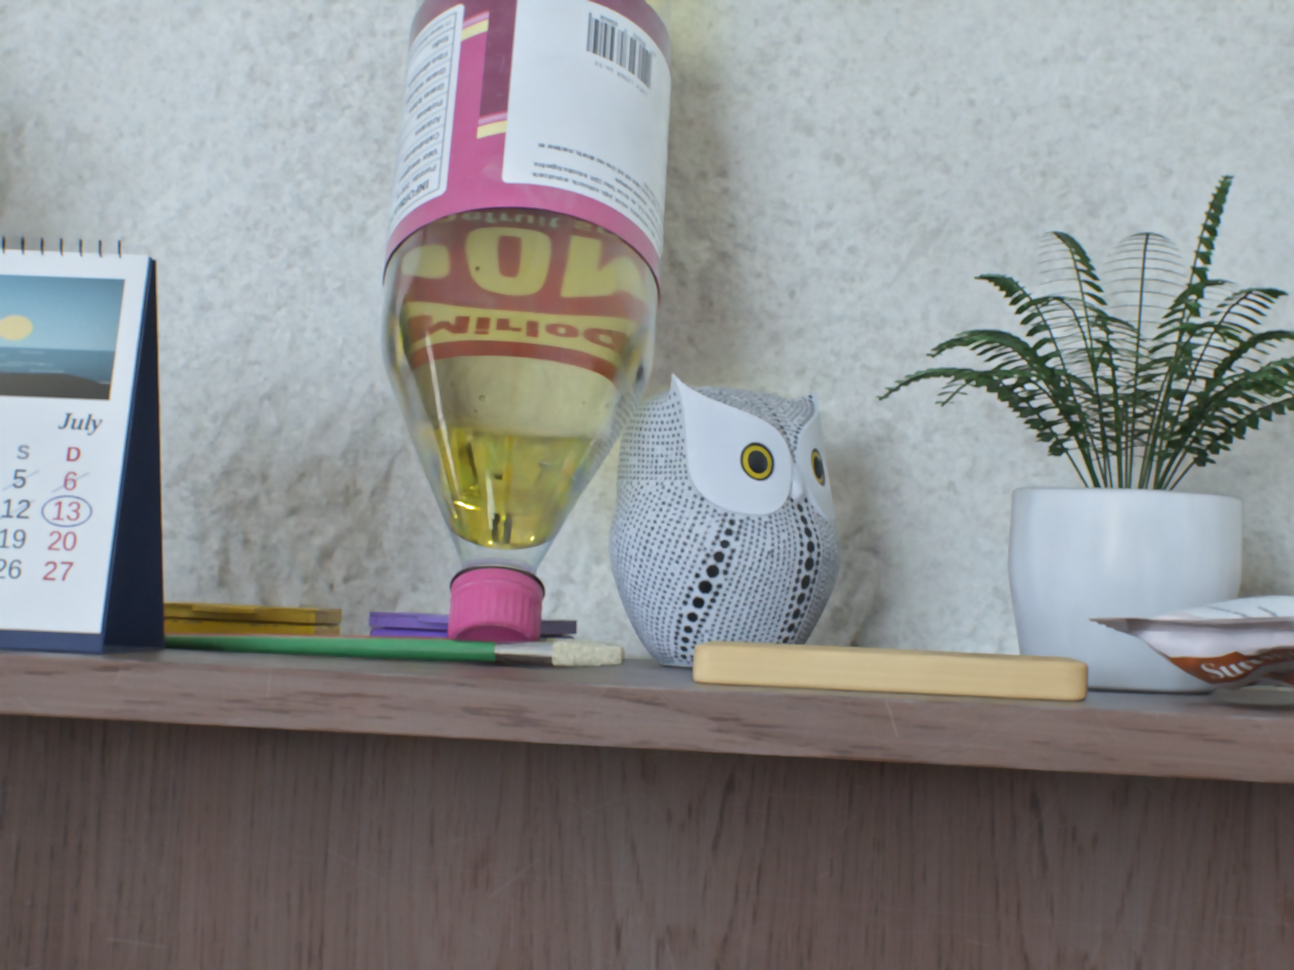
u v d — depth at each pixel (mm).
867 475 1217
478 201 1068
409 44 1152
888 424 1216
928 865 1167
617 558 1095
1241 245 1196
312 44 1262
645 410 1099
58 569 958
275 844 1209
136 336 982
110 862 1220
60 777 1225
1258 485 1191
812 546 1092
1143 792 1154
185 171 1269
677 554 1075
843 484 1218
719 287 1230
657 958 1182
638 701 882
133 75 1274
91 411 975
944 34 1219
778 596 1085
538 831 1192
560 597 1235
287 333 1258
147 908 1217
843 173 1223
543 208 1065
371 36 1258
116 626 1031
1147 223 1202
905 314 1217
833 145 1224
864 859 1171
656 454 1091
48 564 959
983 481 1209
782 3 1230
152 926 1216
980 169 1214
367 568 1249
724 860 1180
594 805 1189
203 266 1266
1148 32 1205
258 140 1264
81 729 1224
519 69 1097
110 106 1275
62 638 952
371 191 1255
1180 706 916
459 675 902
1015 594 1071
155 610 1029
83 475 968
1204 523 1044
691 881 1181
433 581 1244
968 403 1211
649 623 1092
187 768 1216
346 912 1203
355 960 1202
